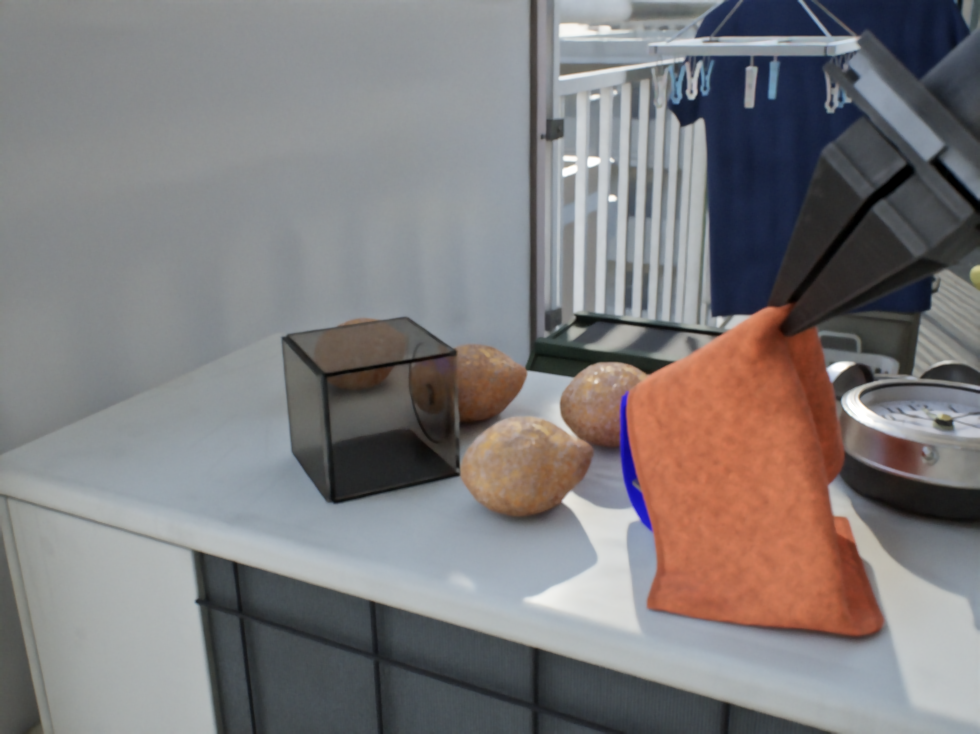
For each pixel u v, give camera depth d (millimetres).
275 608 526
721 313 2170
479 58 1210
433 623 478
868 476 522
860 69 366
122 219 741
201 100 797
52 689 641
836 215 379
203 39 789
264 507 532
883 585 451
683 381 449
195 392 698
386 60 1028
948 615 428
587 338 1232
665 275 2239
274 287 915
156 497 545
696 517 454
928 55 1923
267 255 899
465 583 458
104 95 710
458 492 546
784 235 2091
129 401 683
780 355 433
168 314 797
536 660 450
